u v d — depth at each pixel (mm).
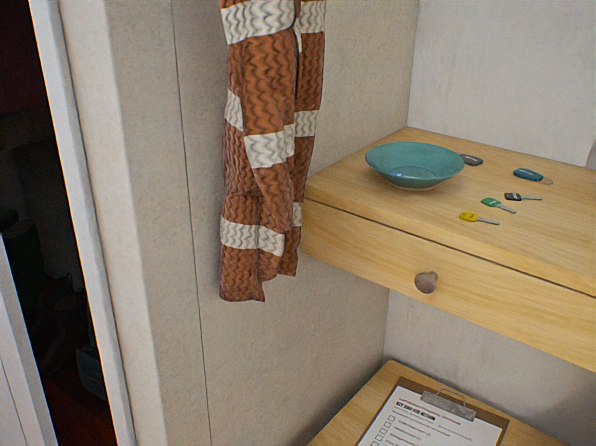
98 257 712
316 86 692
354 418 1156
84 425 1705
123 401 825
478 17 947
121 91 580
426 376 1261
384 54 960
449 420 1149
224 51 674
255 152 604
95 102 605
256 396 969
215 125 699
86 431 1686
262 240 728
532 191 850
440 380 1293
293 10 555
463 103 1017
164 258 699
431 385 1237
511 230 747
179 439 835
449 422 1144
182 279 736
